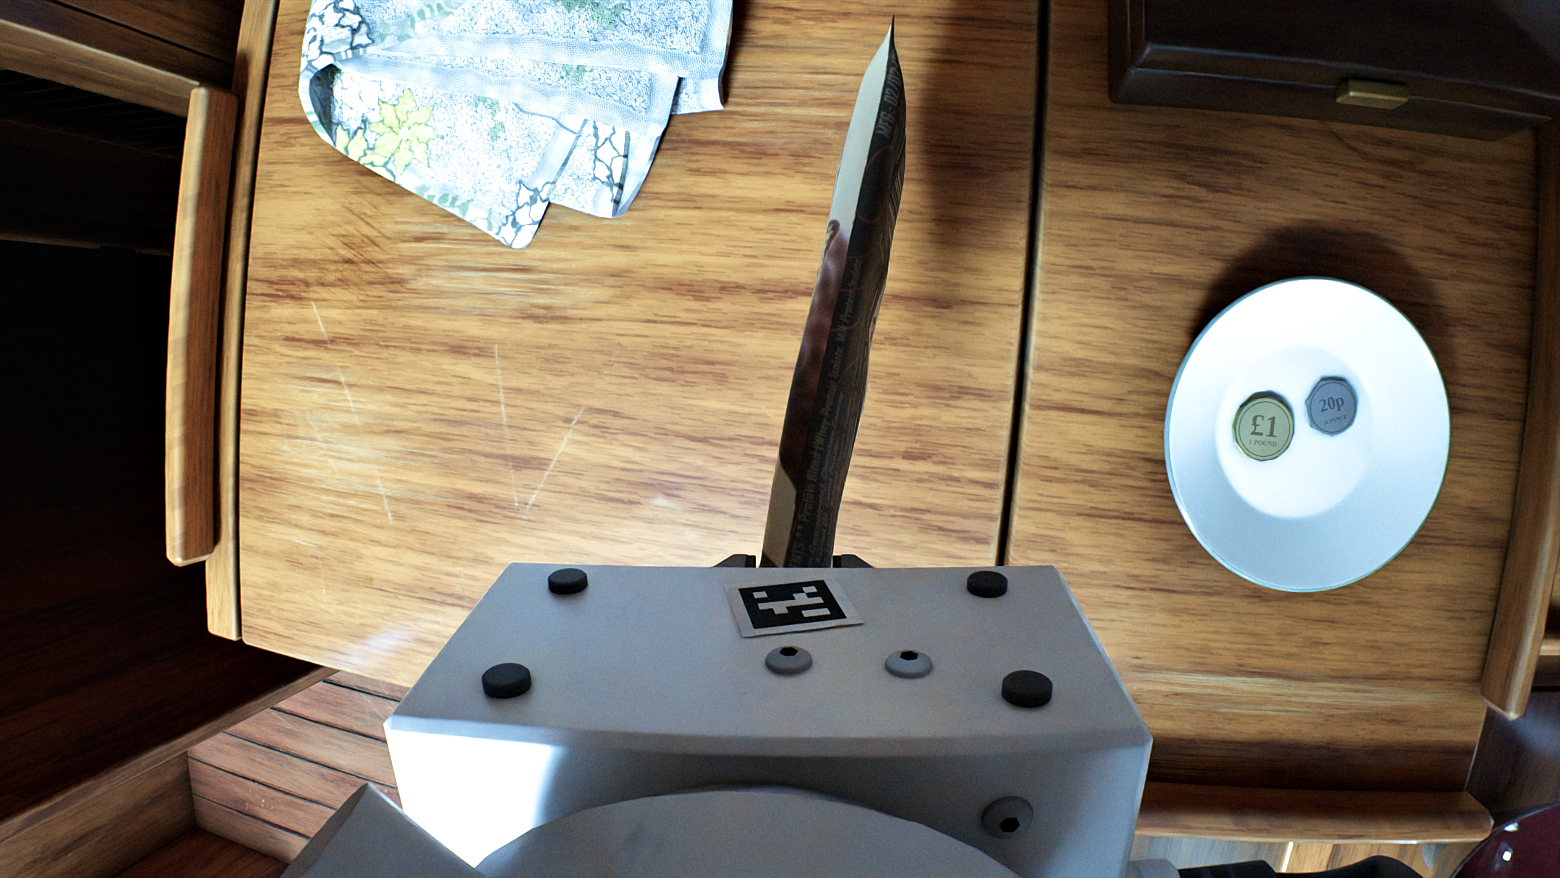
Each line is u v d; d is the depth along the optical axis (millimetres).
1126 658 316
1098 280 312
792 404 212
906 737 94
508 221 349
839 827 73
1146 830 290
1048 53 313
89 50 315
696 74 316
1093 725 94
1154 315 309
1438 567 290
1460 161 281
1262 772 307
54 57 322
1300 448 293
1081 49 309
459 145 343
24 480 559
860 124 239
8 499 528
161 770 1281
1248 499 298
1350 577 276
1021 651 111
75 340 812
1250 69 250
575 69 320
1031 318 320
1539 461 265
